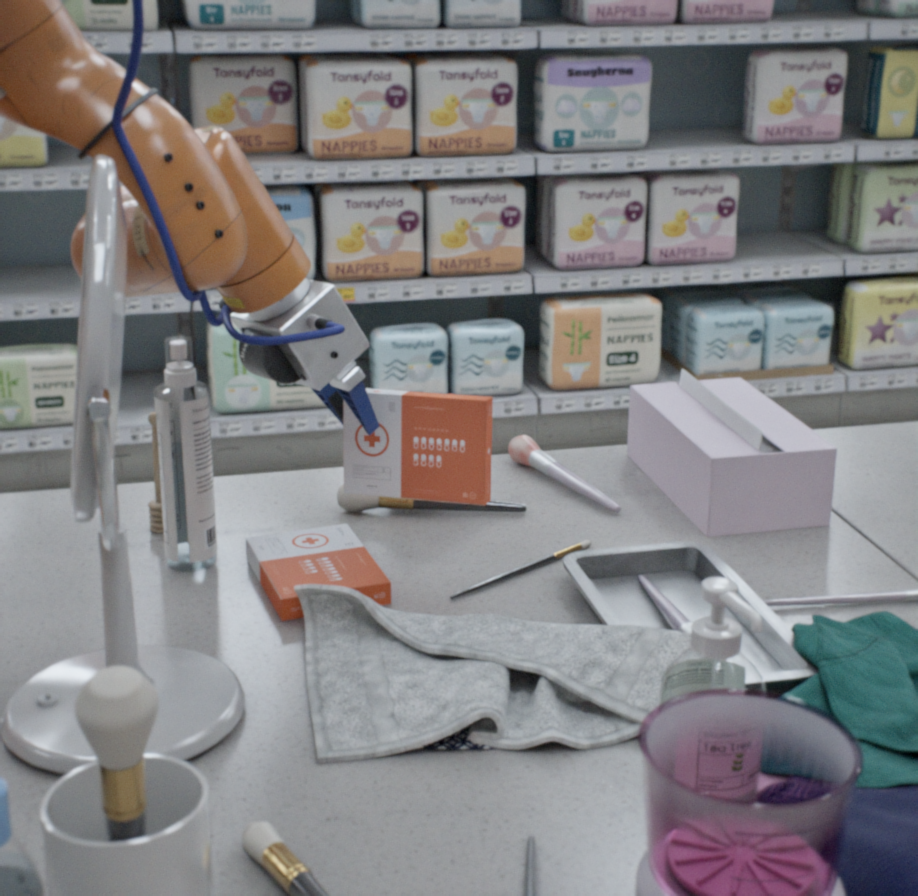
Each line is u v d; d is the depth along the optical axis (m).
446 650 1.096
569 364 4.060
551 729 1.003
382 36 3.714
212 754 1.001
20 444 3.750
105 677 0.714
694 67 4.343
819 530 1.362
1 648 1.140
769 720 0.845
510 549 1.316
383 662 1.086
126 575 1.004
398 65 3.777
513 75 3.850
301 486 1.453
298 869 0.853
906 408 4.364
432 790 0.962
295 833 0.918
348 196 3.853
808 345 4.222
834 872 0.787
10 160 3.628
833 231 4.400
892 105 4.126
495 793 0.959
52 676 1.063
